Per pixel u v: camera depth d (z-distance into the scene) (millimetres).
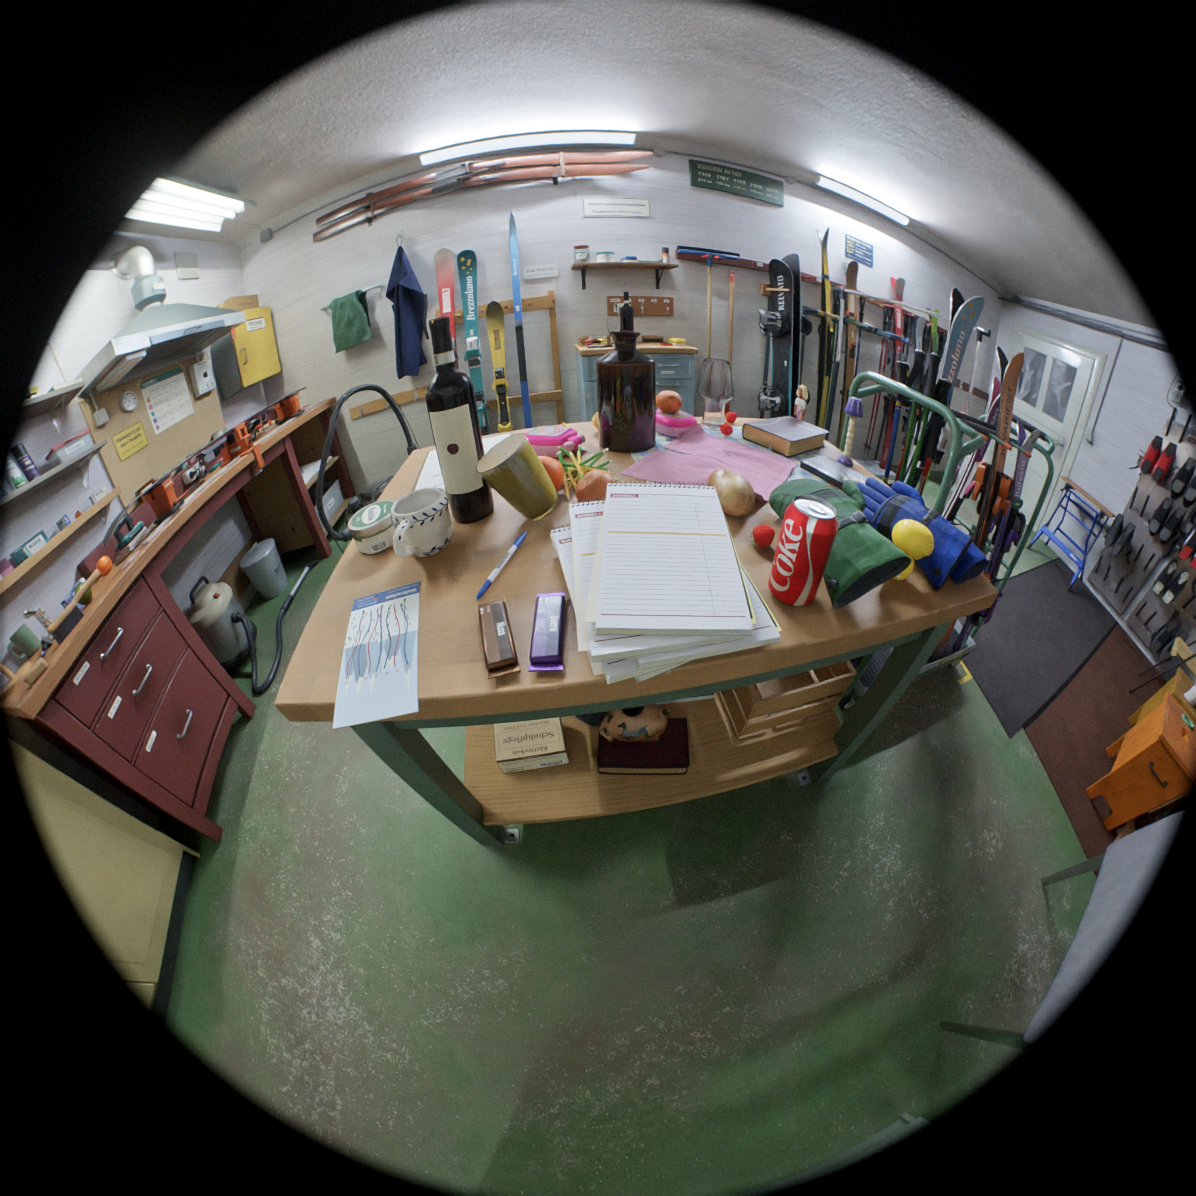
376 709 341
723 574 388
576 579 402
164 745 576
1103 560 1240
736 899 741
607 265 1571
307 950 515
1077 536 1542
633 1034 473
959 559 433
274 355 1466
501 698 366
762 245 1597
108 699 380
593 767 873
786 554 394
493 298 1734
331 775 990
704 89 505
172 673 692
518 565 507
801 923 652
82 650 309
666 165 1195
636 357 657
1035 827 567
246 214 612
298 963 470
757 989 532
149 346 452
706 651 349
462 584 483
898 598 432
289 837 787
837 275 1699
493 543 549
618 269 1714
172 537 731
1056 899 334
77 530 408
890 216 1183
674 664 358
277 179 509
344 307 1442
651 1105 297
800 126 619
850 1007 414
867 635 404
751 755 867
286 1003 349
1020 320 1387
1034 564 1714
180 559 1081
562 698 378
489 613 421
